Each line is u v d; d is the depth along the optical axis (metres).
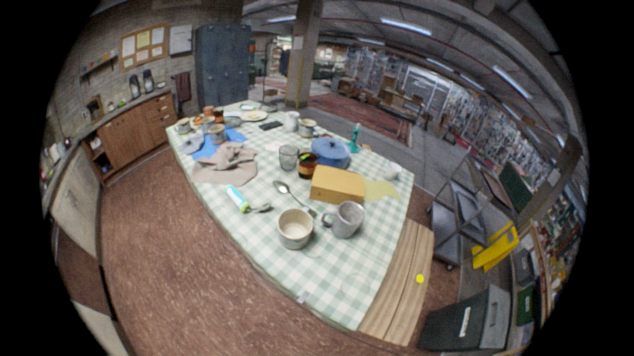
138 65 0.903
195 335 0.423
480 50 1.689
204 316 0.560
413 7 1.446
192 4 0.936
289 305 0.779
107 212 0.678
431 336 0.463
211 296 0.689
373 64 6.972
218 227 1.107
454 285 0.851
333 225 0.439
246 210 0.458
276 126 0.924
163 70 1.338
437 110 6.146
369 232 0.474
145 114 1.180
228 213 0.446
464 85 4.855
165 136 1.596
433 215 1.317
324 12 3.906
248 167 0.591
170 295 0.560
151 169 1.367
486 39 0.884
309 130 0.841
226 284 0.790
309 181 0.617
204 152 0.650
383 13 2.789
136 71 0.927
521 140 3.091
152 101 1.185
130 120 0.991
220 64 1.859
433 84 5.631
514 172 2.186
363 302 0.302
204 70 1.700
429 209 1.523
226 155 0.583
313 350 0.545
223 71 1.980
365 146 1.622
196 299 0.630
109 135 0.747
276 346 0.538
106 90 0.577
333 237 0.448
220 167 0.569
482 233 0.766
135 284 0.444
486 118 4.291
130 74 0.857
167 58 1.278
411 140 3.243
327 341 0.602
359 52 6.794
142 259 0.633
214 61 1.742
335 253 0.408
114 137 0.833
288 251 0.394
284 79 6.919
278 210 0.493
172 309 0.488
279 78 7.081
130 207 0.896
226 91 2.250
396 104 6.592
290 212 0.418
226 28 1.504
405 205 0.588
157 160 1.510
